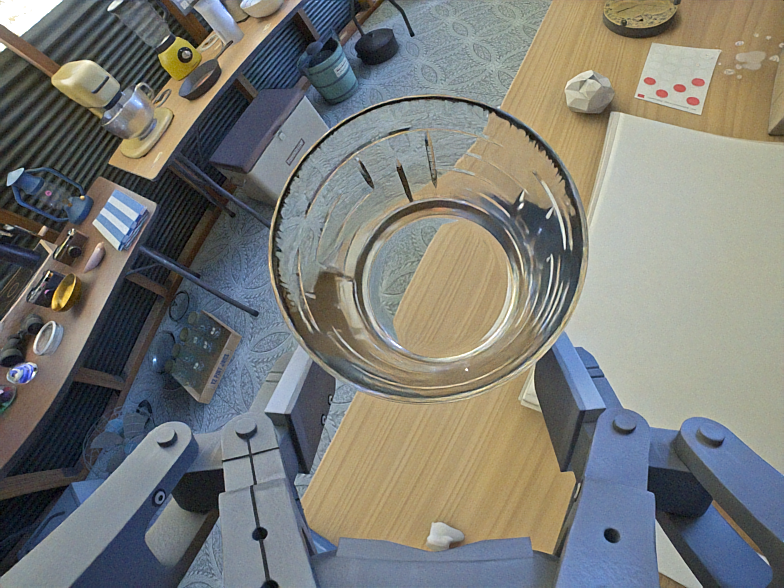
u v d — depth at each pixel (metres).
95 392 1.713
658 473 0.063
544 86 0.546
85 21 1.242
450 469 0.383
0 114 1.145
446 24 2.111
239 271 1.827
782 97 0.380
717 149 0.379
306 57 1.850
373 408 0.440
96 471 1.677
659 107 0.463
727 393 0.288
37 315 1.076
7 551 1.595
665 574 0.269
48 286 1.065
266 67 2.059
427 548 0.353
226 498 0.053
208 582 1.233
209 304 1.818
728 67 0.448
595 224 0.403
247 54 1.253
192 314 1.646
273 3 1.296
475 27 2.008
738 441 0.060
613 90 0.472
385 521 0.380
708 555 0.058
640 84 0.488
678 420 0.296
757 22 0.461
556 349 0.099
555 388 0.095
